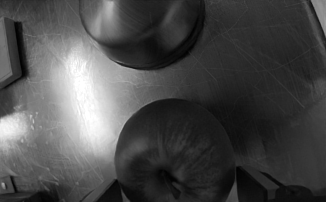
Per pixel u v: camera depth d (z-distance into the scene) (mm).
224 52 127
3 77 212
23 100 225
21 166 235
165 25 98
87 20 105
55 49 205
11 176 244
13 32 218
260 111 123
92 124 157
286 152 119
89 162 201
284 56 116
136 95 145
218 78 129
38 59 214
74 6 156
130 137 87
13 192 242
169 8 94
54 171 217
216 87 130
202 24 125
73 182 210
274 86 119
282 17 115
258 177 77
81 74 157
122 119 149
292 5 112
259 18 119
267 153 123
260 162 124
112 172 155
